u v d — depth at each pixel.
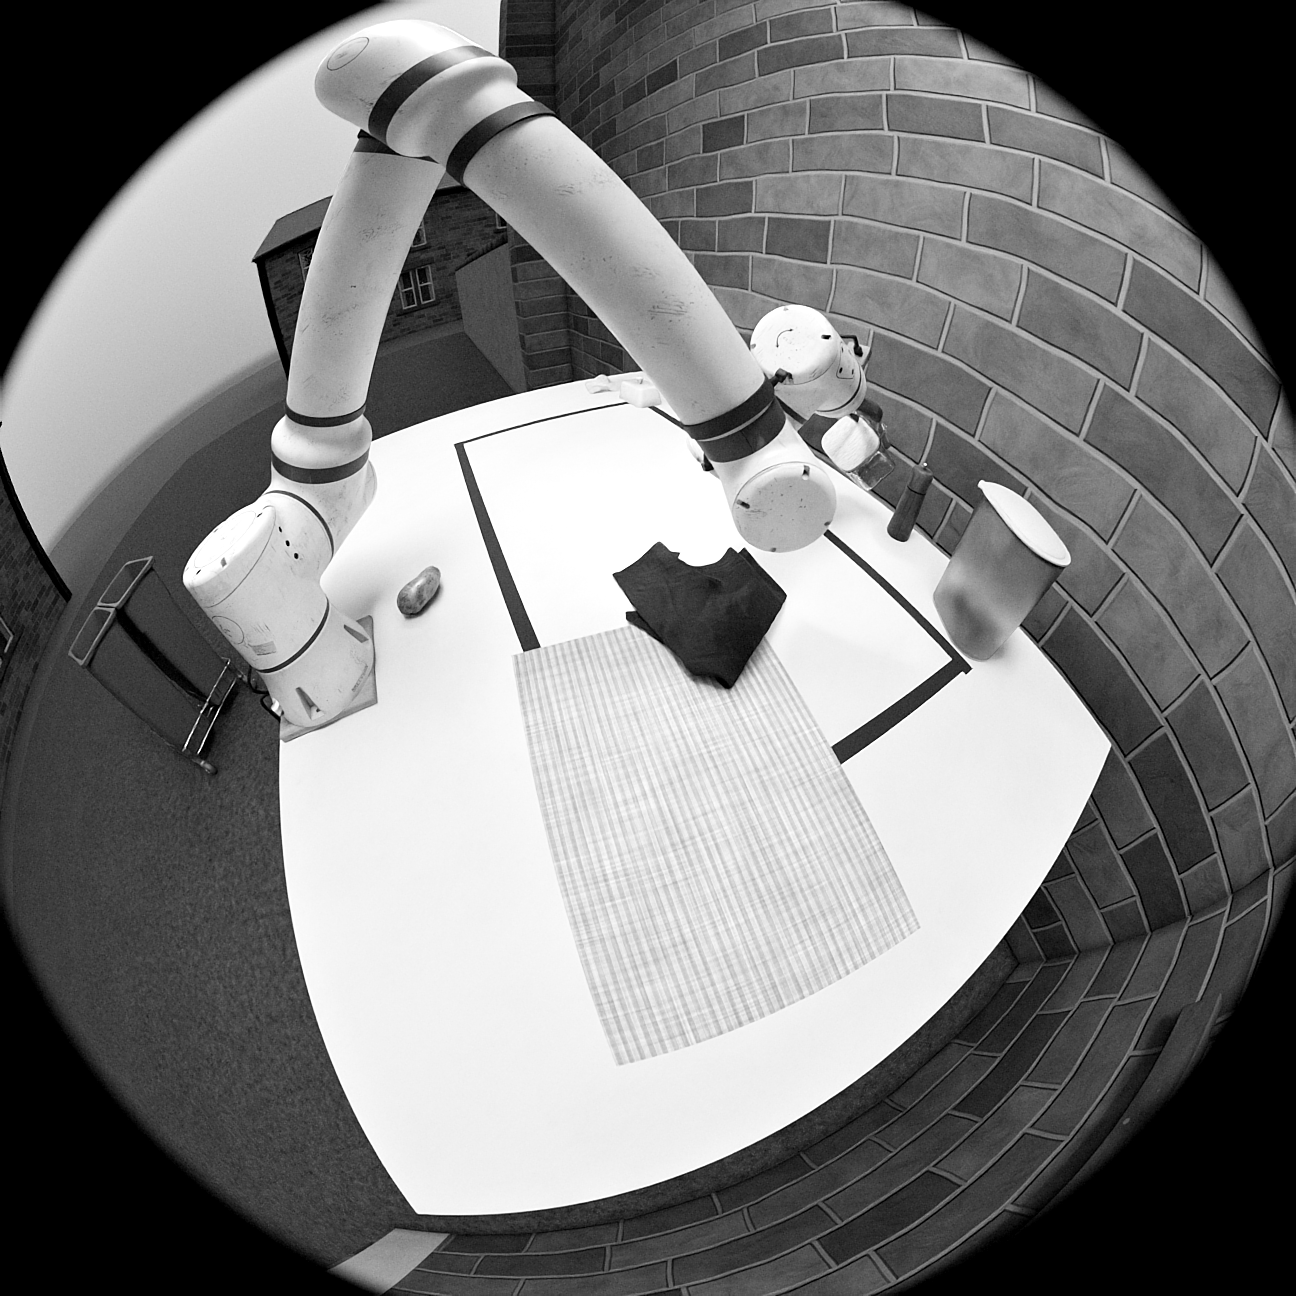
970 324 0.540
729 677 0.539
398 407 3.945
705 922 0.379
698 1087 0.265
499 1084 0.259
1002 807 0.423
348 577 0.728
